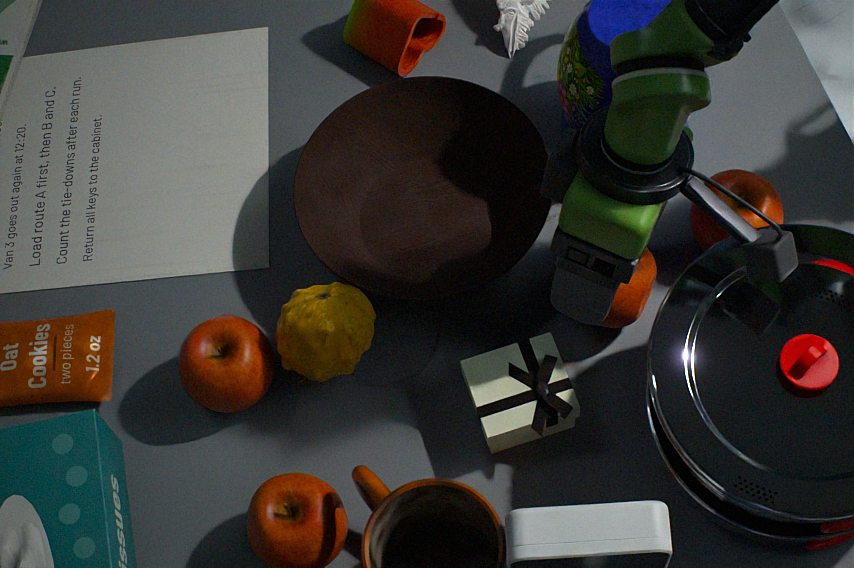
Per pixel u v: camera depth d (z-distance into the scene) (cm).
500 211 92.6
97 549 77.8
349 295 83.6
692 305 77.5
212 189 95.8
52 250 94.7
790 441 73.8
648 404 80.6
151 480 86.2
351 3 102.7
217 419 87.8
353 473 77.4
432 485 74.7
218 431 87.4
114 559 78.1
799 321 77.1
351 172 93.8
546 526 70.5
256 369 84.1
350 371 85.1
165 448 87.1
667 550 69.6
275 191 95.4
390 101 93.5
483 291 90.4
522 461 84.7
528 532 70.4
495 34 100.2
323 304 82.4
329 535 78.7
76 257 94.2
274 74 100.2
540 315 89.2
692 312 77.3
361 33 97.6
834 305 77.3
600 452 84.5
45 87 101.5
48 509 79.2
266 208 94.7
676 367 75.9
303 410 87.5
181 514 84.9
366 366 88.6
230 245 93.6
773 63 96.9
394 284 89.5
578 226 76.4
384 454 85.7
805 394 75.0
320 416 87.2
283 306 84.6
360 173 94.2
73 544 78.1
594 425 85.3
